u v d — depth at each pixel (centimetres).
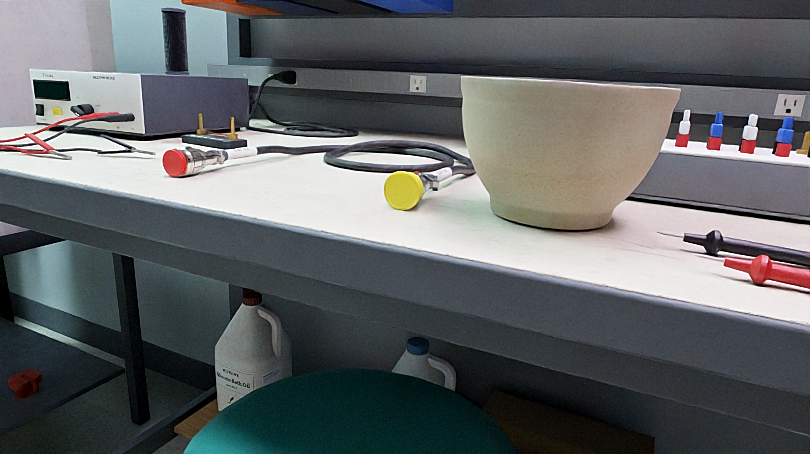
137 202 43.1
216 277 47.5
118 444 136.8
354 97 109.5
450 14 95.4
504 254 32.5
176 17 90.1
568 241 36.0
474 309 31.8
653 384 32.6
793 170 44.2
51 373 136.3
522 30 97.6
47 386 130.7
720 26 84.0
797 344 24.7
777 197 45.2
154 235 43.1
